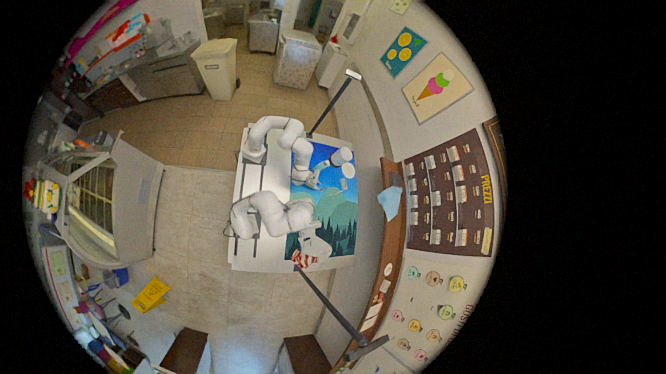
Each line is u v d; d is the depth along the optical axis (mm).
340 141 1029
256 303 1333
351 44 1072
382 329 392
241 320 1248
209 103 1842
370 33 625
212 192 1578
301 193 902
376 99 958
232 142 1729
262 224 842
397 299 445
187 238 1435
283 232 395
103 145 578
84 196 701
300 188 909
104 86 875
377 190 1029
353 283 1025
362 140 1284
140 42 723
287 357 795
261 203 419
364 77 1058
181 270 1333
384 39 493
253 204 448
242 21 2760
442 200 344
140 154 1018
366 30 653
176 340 768
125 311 896
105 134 539
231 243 803
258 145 725
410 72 422
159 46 815
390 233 659
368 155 1187
